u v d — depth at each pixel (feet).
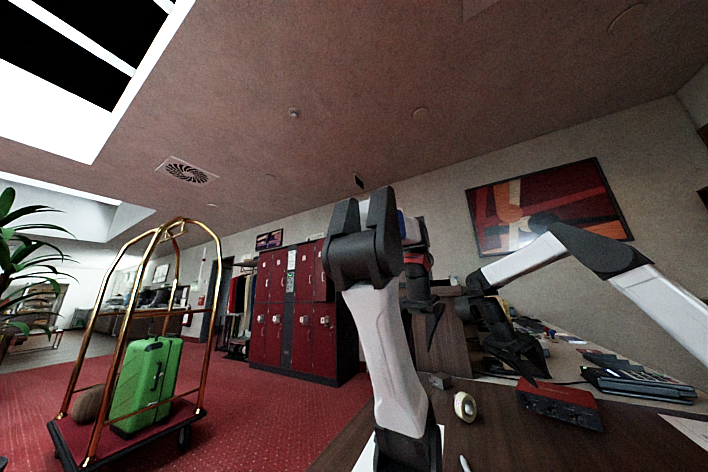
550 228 1.341
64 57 6.519
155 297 19.261
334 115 6.104
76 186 9.142
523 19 4.095
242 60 4.580
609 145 6.331
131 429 3.920
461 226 7.982
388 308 0.732
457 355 2.279
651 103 6.073
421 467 0.754
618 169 6.103
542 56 4.777
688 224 5.211
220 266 5.749
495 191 7.618
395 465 0.851
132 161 7.691
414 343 2.535
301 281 9.269
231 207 11.972
